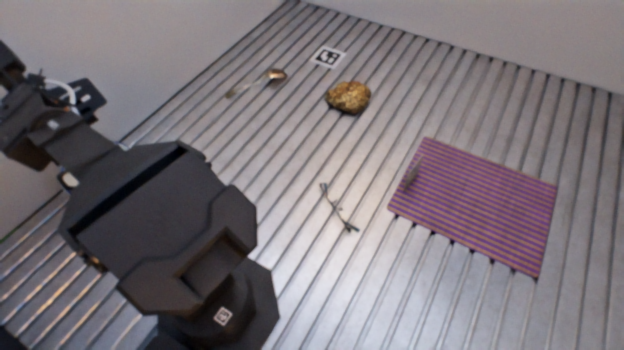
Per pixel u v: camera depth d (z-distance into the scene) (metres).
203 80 0.983
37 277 0.656
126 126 0.852
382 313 0.613
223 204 0.244
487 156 0.816
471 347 0.580
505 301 0.635
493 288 0.636
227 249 0.254
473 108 0.908
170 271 0.220
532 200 0.743
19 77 0.472
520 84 0.961
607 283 0.652
